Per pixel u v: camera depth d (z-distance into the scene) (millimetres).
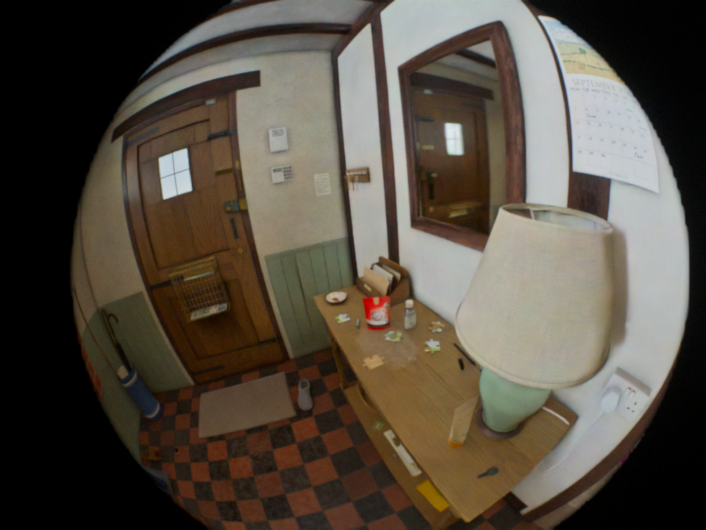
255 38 811
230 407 1394
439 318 955
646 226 257
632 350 311
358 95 1103
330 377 1719
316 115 1392
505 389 383
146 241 1112
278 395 1540
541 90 364
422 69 639
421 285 1065
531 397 357
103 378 718
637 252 289
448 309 927
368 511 805
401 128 881
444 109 638
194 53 615
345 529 698
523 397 362
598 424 377
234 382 1637
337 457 1118
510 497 695
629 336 321
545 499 499
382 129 996
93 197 709
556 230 241
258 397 1510
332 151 1533
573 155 362
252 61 1037
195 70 858
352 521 747
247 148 1275
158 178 1044
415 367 725
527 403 362
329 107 1406
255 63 1055
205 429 1173
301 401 1448
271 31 757
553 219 385
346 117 1308
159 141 960
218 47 732
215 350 1595
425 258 986
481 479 370
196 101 977
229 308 1451
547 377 257
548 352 256
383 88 884
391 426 543
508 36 343
